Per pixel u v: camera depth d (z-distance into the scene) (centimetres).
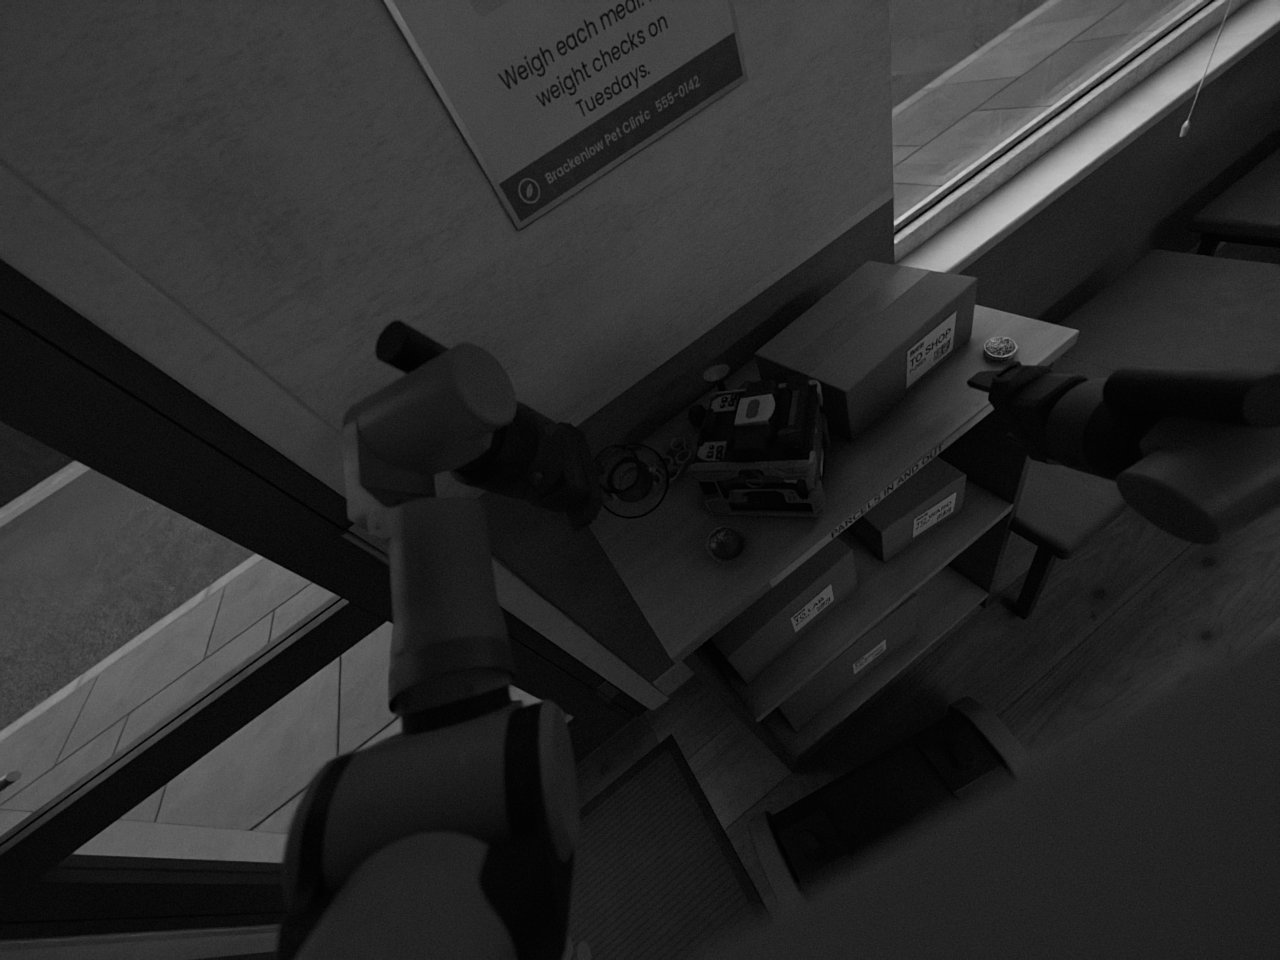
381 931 16.5
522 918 19.5
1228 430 30.2
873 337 63.3
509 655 30.0
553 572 93.0
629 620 114.0
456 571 29.5
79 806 70.9
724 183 68.4
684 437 80.4
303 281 51.4
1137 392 33.9
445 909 17.7
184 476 55.6
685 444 77.5
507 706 28.9
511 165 54.2
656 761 132.2
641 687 130.8
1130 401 34.6
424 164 51.1
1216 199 126.6
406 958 15.6
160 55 39.3
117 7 37.1
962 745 90.1
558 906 21.0
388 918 17.0
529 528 84.3
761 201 72.7
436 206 53.5
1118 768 5.0
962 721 96.0
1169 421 33.8
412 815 22.0
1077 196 111.5
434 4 44.7
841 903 5.3
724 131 64.6
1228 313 104.6
